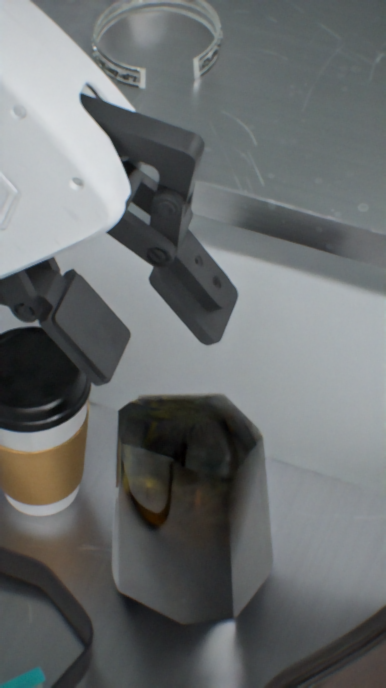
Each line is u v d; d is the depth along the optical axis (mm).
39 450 987
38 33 666
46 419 969
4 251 704
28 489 1018
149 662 985
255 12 991
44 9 995
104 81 686
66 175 669
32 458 991
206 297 717
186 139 677
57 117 660
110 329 767
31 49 659
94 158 668
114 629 999
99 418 1096
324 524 1044
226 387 1074
